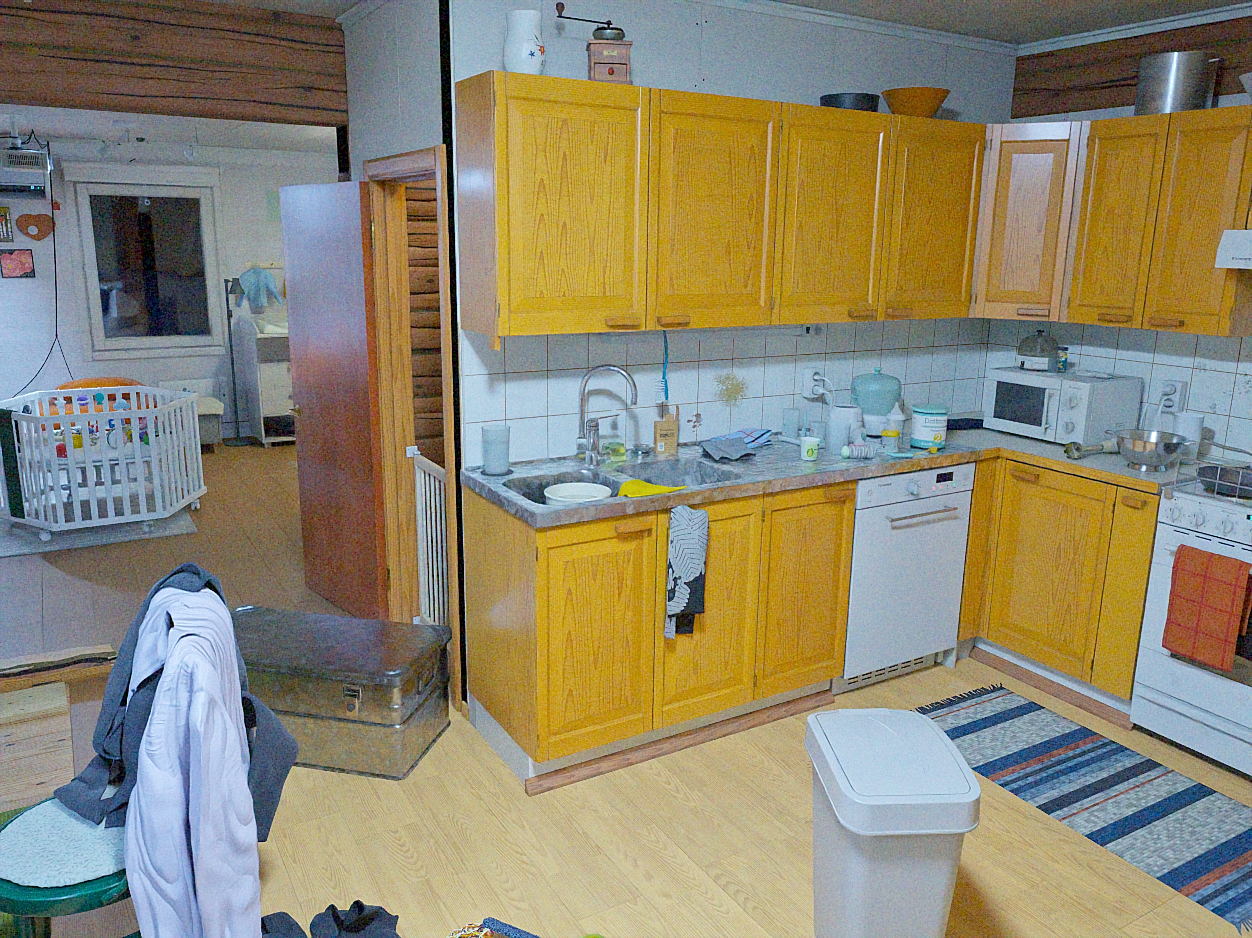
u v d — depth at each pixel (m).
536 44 2.708
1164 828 2.781
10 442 5.097
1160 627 3.166
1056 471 3.445
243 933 1.848
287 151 7.641
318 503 4.309
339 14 3.661
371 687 2.915
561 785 2.947
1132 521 3.214
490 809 2.828
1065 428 3.573
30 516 5.172
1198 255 3.192
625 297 2.974
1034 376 3.700
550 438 3.273
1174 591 3.037
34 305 6.986
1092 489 3.328
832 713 2.204
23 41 3.251
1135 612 3.240
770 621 3.223
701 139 2.995
